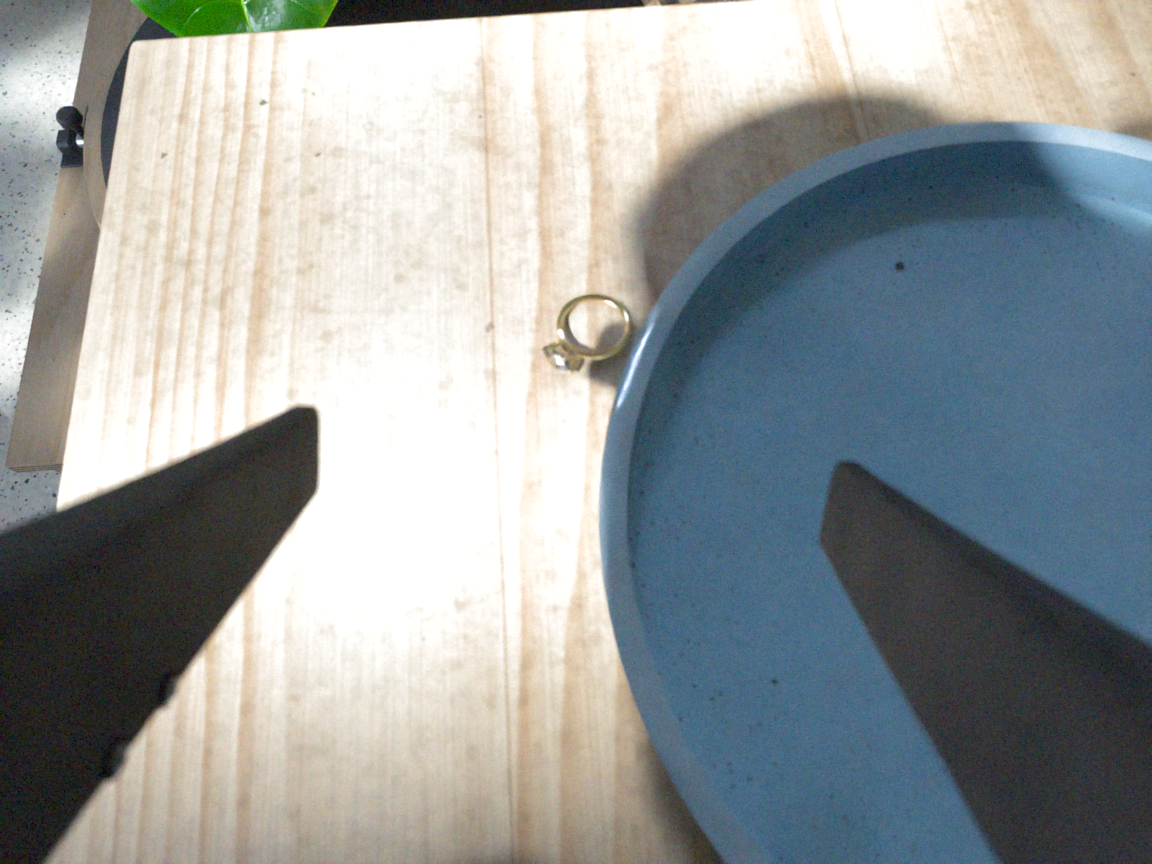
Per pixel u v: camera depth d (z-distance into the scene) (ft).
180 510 0.238
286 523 0.336
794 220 0.693
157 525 0.225
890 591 0.300
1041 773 0.202
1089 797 0.184
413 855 0.571
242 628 0.628
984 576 0.242
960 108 0.791
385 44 0.831
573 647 0.619
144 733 0.602
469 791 0.585
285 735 0.600
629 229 0.748
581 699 0.606
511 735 0.598
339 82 0.814
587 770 0.589
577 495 0.661
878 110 0.792
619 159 0.776
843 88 0.802
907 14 0.834
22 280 3.875
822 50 0.819
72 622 0.186
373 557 0.646
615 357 0.703
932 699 0.260
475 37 0.832
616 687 0.609
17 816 0.172
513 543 0.648
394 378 0.700
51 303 2.582
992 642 0.230
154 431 0.686
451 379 0.699
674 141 0.782
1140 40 0.818
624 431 0.588
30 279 3.877
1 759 0.165
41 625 0.175
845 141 0.779
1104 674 0.187
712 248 0.640
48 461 2.396
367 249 0.745
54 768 0.185
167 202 0.767
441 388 0.696
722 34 0.828
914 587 0.281
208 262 0.743
